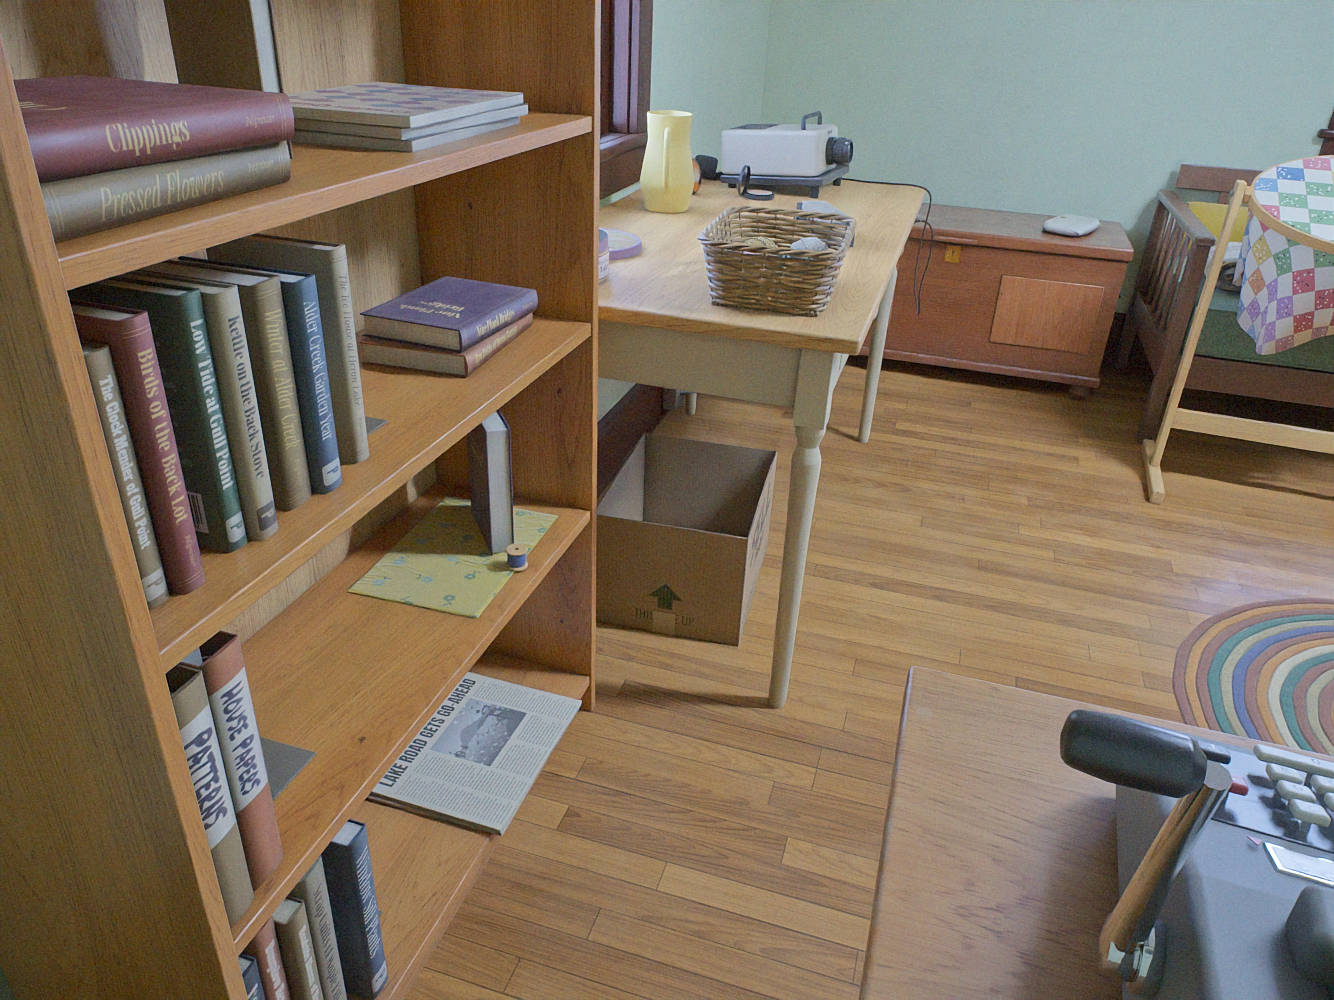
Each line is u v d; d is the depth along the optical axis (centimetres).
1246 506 263.7
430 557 142.4
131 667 68.0
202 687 77.1
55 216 58.6
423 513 154.4
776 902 142.3
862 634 203.1
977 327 328.1
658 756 168.3
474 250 143.5
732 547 186.9
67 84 75.1
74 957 90.5
